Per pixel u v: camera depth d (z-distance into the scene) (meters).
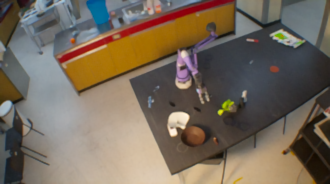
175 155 1.512
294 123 2.421
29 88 3.938
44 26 4.663
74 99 3.444
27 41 5.658
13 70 3.497
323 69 1.786
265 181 2.030
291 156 2.143
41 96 3.676
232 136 1.530
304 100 1.602
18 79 3.606
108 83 3.560
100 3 2.937
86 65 3.174
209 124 1.640
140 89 2.037
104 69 3.352
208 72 2.035
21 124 2.479
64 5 4.700
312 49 2.009
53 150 2.788
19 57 5.049
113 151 2.644
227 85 1.880
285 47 2.101
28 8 5.126
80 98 3.433
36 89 3.861
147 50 3.432
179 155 1.506
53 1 4.716
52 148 2.815
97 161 2.574
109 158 2.581
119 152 2.620
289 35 2.215
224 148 1.477
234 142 1.493
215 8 3.362
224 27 3.703
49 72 4.171
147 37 3.272
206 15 3.395
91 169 2.505
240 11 4.409
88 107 3.257
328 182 1.790
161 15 3.122
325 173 1.732
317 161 1.852
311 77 1.752
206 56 2.193
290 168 2.050
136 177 2.352
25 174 2.553
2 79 3.210
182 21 3.310
